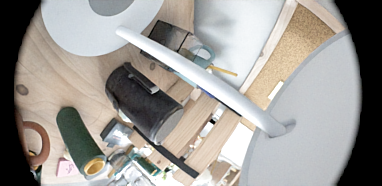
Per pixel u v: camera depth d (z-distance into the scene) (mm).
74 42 103
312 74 87
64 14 69
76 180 225
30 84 71
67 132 118
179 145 367
